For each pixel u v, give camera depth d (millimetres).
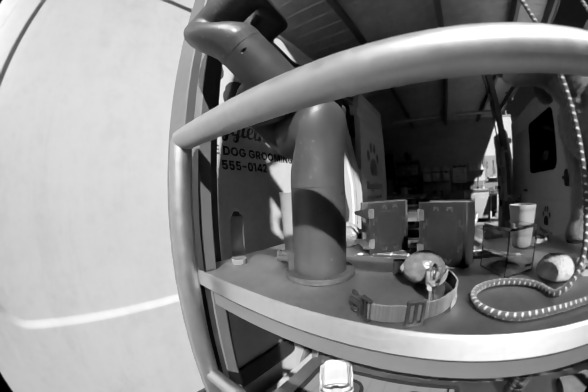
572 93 158
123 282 433
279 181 986
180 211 341
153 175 539
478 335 133
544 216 1271
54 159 302
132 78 492
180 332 532
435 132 5722
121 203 457
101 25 373
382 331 192
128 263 455
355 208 1668
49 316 226
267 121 409
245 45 292
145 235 507
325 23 2153
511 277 217
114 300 399
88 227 374
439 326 171
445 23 1799
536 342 86
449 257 335
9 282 147
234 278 364
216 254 463
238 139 827
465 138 5171
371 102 4615
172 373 467
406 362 183
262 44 302
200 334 337
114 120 449
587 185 98
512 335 109
